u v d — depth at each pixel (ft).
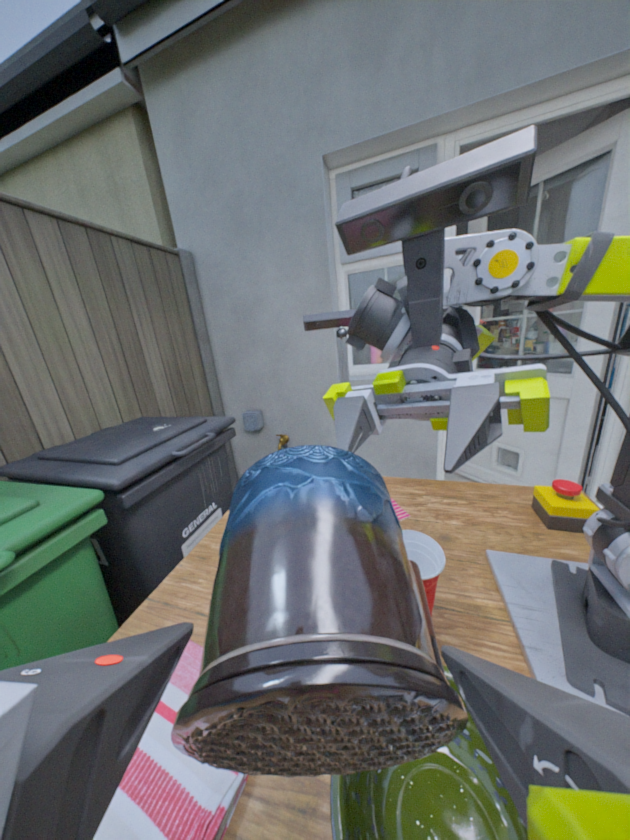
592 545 0.989
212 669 0.237
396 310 0.859
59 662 0.181
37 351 3.137
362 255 4.768
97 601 2.000
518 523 1.701
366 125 3.910
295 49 3.901
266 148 4.399
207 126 4.575
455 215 0.592
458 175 0.535
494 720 0.211
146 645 0.220
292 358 5.382
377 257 4.772
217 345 5.838
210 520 3.212
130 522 2.293
